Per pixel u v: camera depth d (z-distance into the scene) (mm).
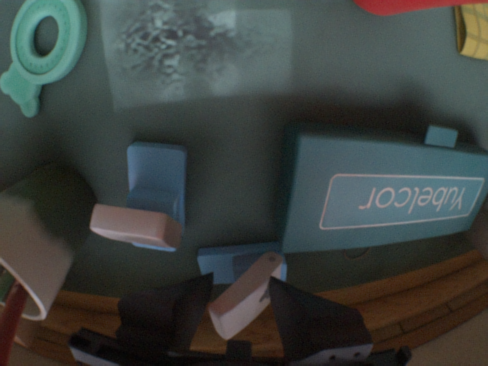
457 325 191
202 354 79
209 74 132
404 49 120
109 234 106
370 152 122
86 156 155
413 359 180
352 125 148
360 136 121
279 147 156
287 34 120
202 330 248
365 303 256
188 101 140
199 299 129
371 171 128
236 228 189
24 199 107
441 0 52
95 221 99
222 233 191
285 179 146
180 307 100
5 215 90
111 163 158
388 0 79
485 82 122
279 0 110
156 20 114
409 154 122
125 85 132
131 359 84
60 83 127
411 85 132
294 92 138
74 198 144
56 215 122
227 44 123
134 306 91
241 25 118
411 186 134
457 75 123
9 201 98
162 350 85
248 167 163
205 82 134
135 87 133
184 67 129
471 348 154
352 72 131
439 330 196
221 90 137
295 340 99
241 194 173
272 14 114
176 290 110
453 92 131
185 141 153
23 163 154
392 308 239
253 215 183
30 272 88
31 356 189
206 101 140
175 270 214
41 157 152
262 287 161
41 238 104
